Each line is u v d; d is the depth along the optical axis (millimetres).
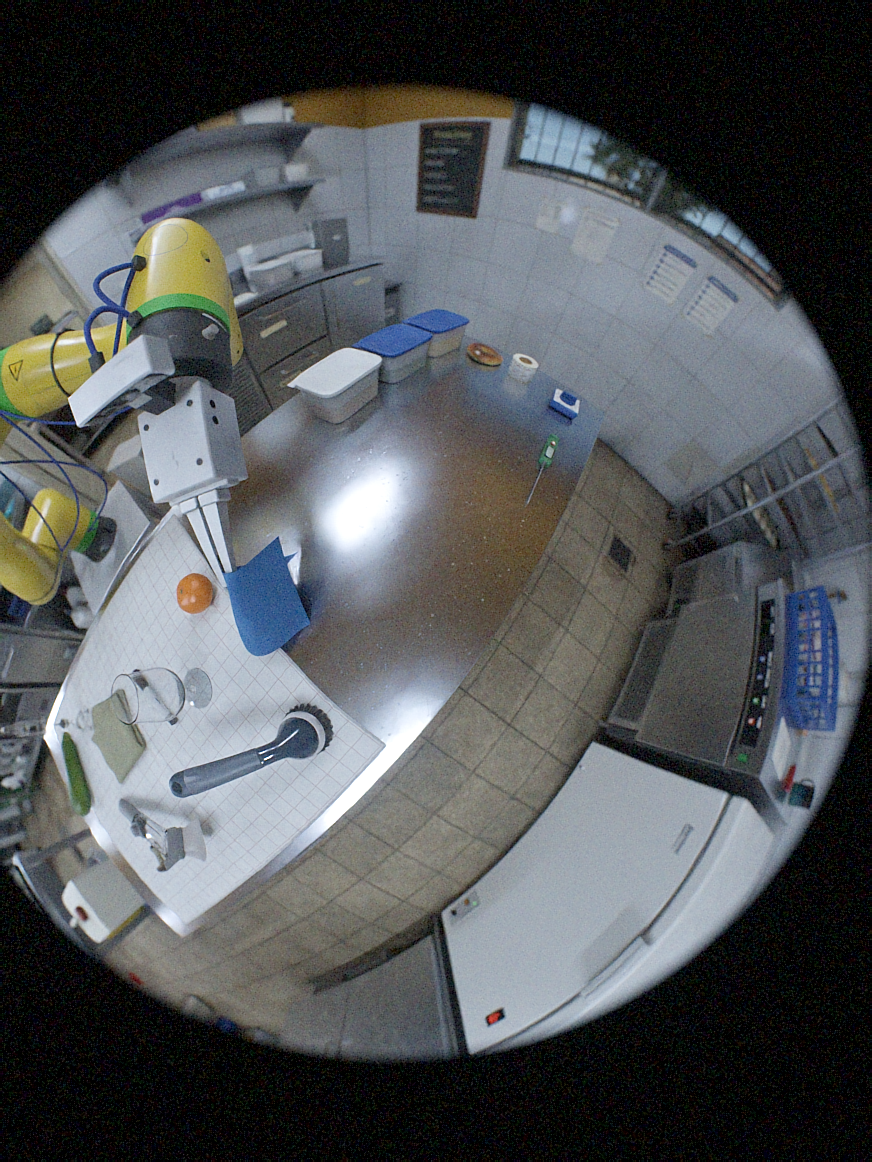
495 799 937
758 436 546
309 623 354
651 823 396
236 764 218
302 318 986
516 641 1169
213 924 565
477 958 345
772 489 512
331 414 442
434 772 993
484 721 1061
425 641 348
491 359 524
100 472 1552
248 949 514
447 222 839
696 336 530
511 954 300
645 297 592
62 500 331
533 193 436
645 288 550
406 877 803
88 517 416
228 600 364
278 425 472
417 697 326
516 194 485
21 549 193
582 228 486
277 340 992
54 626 827
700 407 793
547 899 441
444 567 379
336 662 340
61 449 1400
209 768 206
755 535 782
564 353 1266
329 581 373
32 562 226
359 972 470
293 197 590
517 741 1024
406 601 365
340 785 288
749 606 454
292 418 477
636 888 253
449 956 427
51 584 297
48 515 293
